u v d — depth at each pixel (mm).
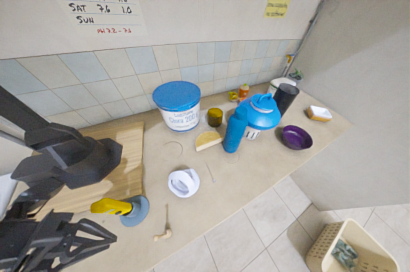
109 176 397
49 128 282
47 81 369
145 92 561
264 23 598
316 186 1128
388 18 501
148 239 316
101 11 328
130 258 289
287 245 995
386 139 633
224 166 474
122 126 539
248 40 620
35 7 273
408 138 565
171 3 389
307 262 901
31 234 149
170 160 470
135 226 331
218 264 891
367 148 716
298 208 1189
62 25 312
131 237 315
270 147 551
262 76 891
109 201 244
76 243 194
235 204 391
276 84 738
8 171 505
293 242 1010
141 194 385
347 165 843
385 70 559
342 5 604
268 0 522
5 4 252
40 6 276
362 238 918
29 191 168
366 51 590
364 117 683
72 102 443
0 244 129
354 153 783
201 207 377
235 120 368
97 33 355
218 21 496
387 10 496
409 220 1179
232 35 569
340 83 728
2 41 282
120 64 436
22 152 481
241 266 893
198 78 647
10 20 268
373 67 589
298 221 1116
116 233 316
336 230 933
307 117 719
